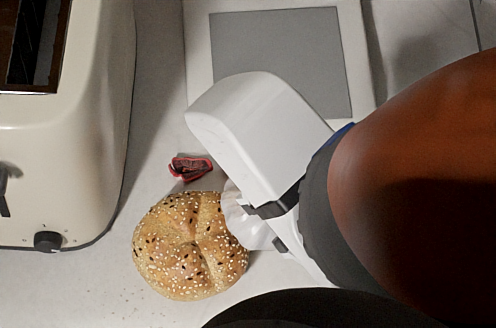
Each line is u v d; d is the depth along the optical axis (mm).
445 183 504
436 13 1169
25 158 903
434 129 515
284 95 712
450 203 505
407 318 429
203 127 727
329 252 628
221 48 1123
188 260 988
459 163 502
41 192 944
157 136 1099
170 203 1013
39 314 1014
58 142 896
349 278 626
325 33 1132
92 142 930
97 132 934
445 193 505
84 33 922
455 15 1169
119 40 1000
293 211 717
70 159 916
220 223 1005
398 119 542
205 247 995
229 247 997
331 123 1087
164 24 1159
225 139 705
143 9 1167
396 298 560
